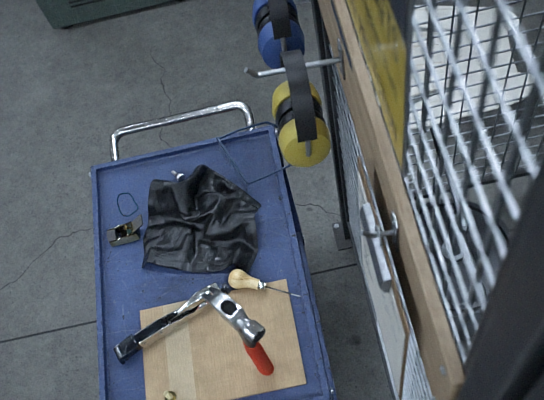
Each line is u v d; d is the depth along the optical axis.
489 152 0.396
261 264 1.327
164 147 2.430
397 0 0.507
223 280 1.322
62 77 2.677
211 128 2.441
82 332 2.120
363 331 1.987
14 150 2.528
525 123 0.335
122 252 1.388
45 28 2.831
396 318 0.746
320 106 0.994
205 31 2.685
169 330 1.268
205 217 1.356
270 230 1.362
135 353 1.275
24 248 2.306
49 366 2.080
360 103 0.803
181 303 1.307
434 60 2.431
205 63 2.601
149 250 1.355
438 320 0.621
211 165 1.462
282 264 1.321
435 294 0.634
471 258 1.503
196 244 1.367
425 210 0.660
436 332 0.617
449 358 0.603
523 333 0.347
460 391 0.586
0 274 2.269
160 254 1.348
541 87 0.294
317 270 2.105
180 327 1.283
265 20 1.064
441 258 0.633
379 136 0.731
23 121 2.593
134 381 1.248
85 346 2.095
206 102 2.504
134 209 1.435
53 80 2.676
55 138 2.527
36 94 2.652
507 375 0.402
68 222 2.332
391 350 0.896
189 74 2.585
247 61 2.574
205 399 1.208
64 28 2.810
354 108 0.886
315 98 0.994
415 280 0.674
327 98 1.493
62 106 2.601
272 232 1.359
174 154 1.488
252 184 1.422
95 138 2.498
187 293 1.320
